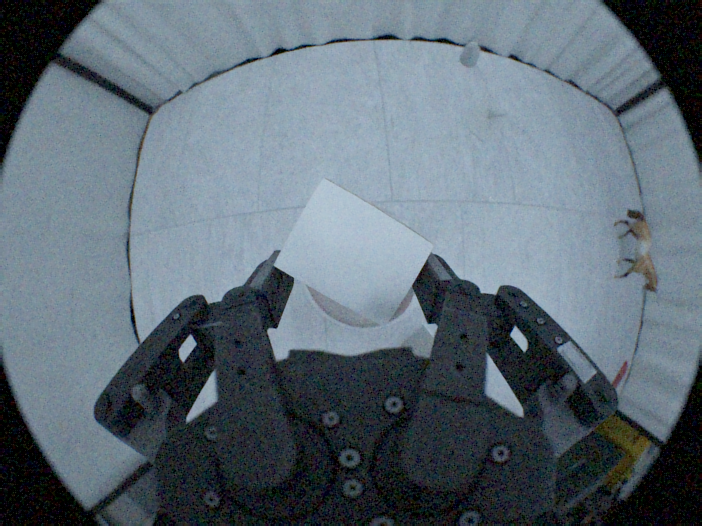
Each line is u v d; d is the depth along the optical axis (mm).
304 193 378
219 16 214
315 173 375
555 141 318
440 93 345
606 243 306
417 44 343
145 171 426
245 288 74
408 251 88
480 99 336
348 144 368
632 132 213
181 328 53
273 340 391
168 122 415
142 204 427
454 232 354
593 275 316
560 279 330
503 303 62
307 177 377
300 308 384
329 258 86
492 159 341
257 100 384
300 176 378
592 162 302
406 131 356
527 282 340
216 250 399
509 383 55
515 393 51
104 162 305
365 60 358
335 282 88
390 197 363
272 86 380
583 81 251
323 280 88
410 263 88
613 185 292
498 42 282
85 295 276
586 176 309
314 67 369
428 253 89
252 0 200
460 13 234
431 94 348
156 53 226
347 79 363
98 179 300
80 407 161
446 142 349
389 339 370
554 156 321
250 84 386
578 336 323
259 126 384
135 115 369
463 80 338
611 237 302
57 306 180
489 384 351
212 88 398
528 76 313
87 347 259
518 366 52
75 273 248
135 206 431
